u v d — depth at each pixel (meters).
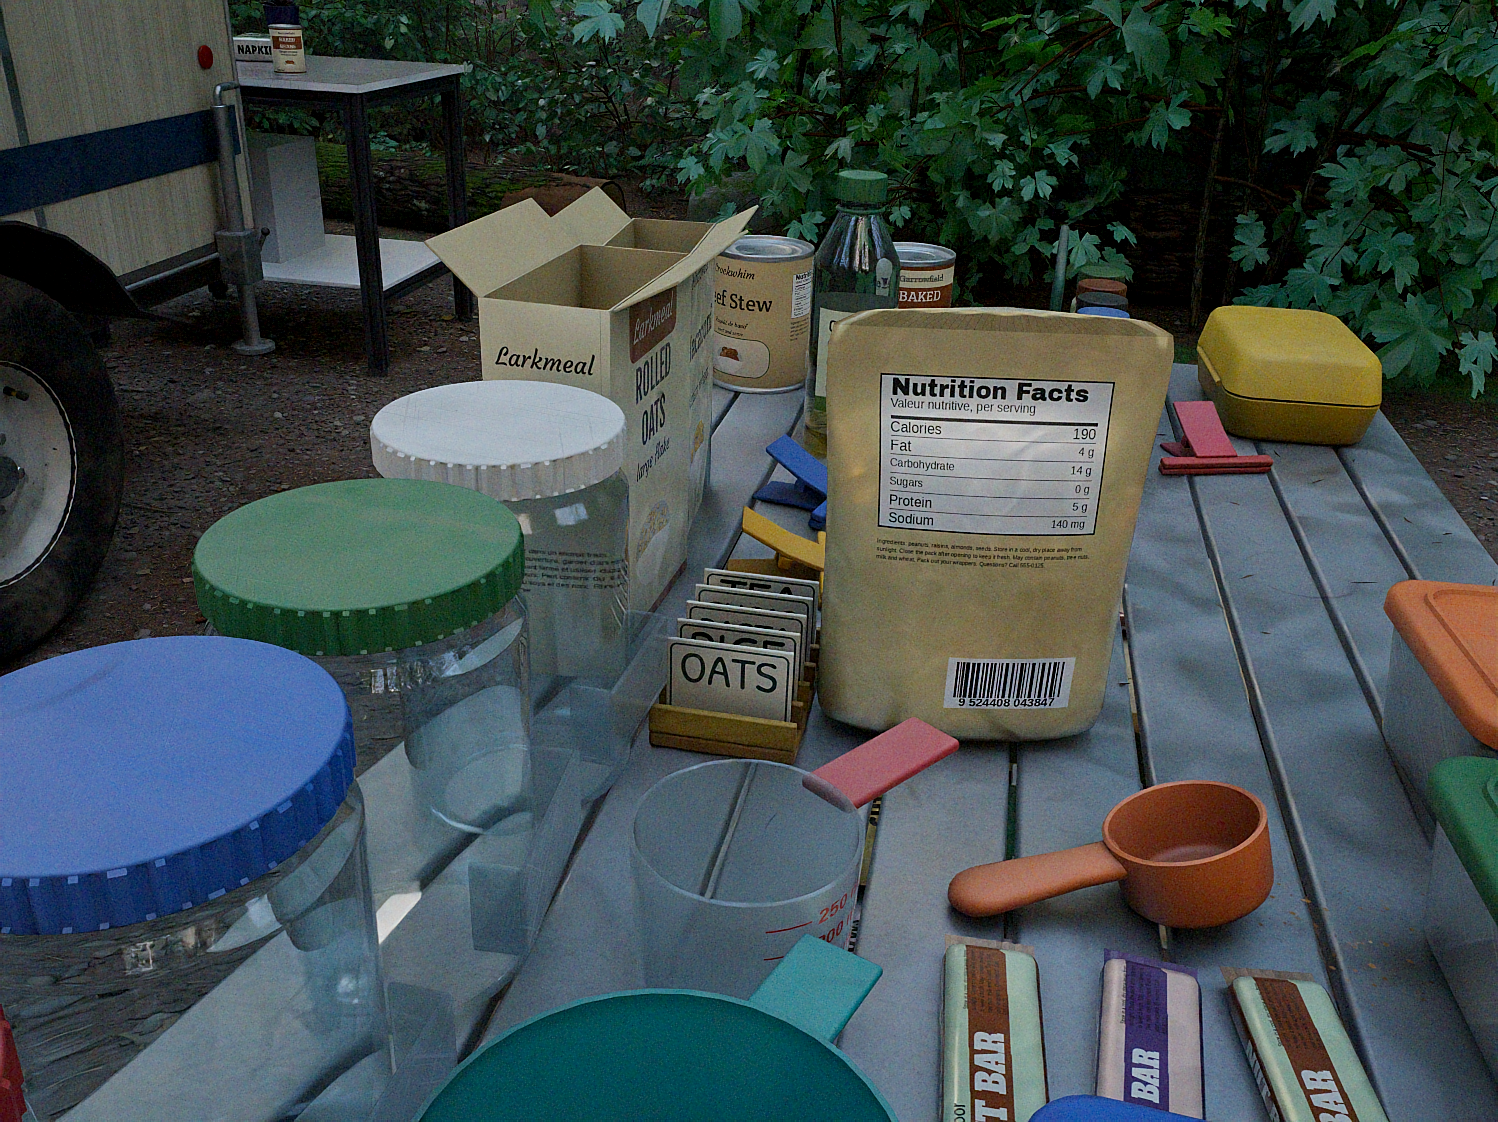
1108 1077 0.419
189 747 0.307
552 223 0.710
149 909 0.276
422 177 4.965
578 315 0.594
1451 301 3.314
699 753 0.604
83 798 0.288
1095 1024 0.460
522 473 0.482
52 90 2.250
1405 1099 0.436
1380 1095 0.438
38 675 0.334
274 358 3.525
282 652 0.348
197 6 2.610
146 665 0.340
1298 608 0.762
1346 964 0.493
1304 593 0.781
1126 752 0.618
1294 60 4.535
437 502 0.444
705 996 0.373
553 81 6.140
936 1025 0.457
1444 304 3.330
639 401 0.650
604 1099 0.368
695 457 0.833
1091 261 3.812
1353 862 0.549
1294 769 0.610
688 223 0.836
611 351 0.600
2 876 0.265
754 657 0.592
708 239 0.778
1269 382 0.999
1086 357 0.551
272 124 7.490
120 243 2.462
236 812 0.285
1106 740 0.627
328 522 0.426
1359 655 0.714
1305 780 0.602
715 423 1.030
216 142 2.671
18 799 0.287
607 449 0.505
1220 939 0.503
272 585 0.384
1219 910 0.484
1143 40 3.539
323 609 0.372
